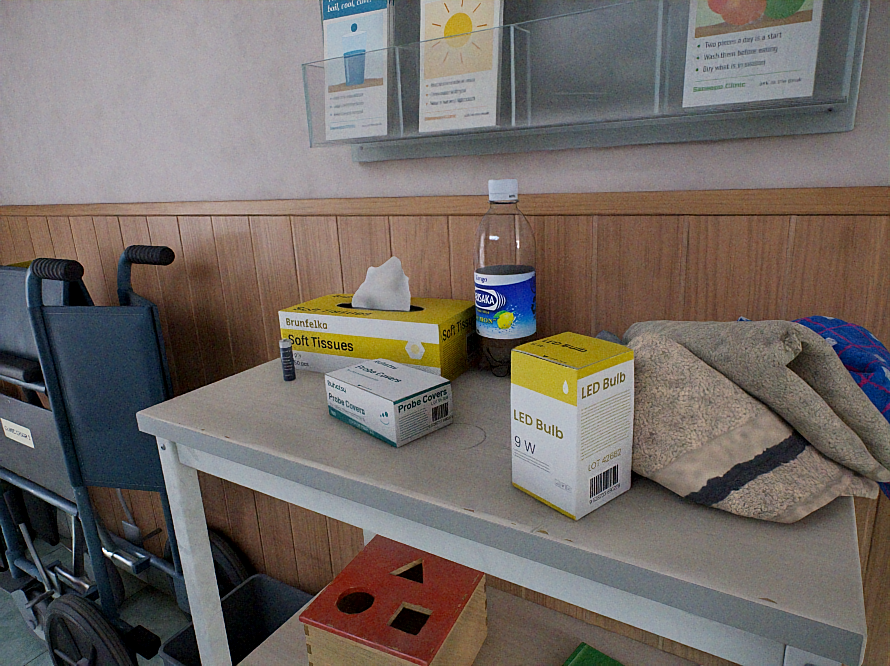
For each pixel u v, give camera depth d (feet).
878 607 2.031
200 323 3.710
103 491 5.093
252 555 4.081
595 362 1.218
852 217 1.790
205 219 3.423
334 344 2.260
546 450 1.307
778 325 1.358
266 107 2.986
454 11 2.053
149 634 3.483
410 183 2.641
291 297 3.205
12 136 4.424
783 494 1.226
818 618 0.983
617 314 2.258
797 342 1.334
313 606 2.296
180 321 3.822
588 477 1.276
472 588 2.354
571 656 2.403
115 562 5.332
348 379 1.808
